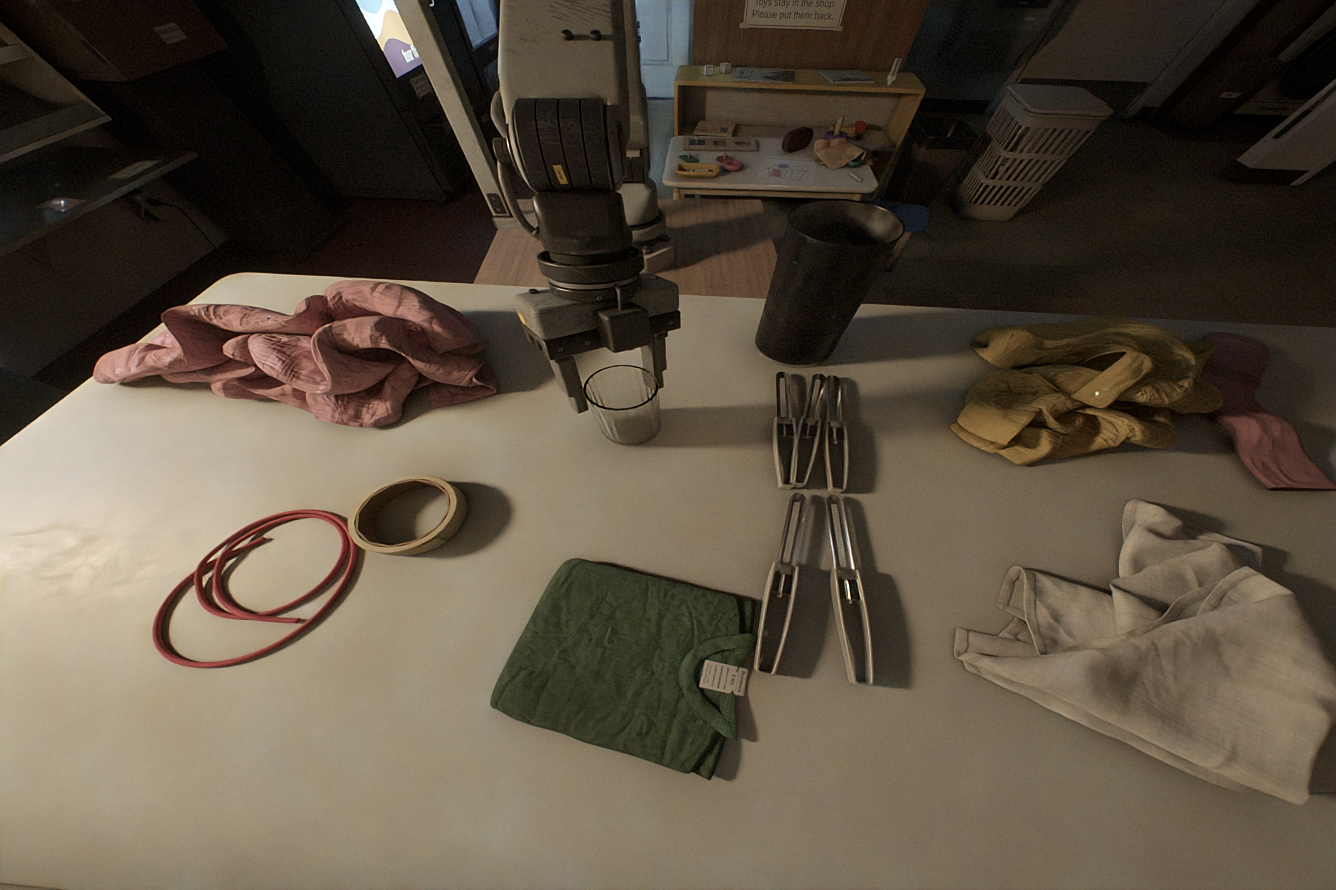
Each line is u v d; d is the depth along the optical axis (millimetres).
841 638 331
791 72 1969
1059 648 331
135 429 453
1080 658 304
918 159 2128
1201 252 2176
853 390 500
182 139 1548
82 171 1353
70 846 262
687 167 1608
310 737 296
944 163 2134
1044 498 416
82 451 435
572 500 409
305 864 258
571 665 317
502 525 392
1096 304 1901
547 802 277
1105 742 299
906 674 323
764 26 1883
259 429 455
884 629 342
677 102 1966
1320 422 479
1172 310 1881
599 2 235
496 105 242
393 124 1940
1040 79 3156
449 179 2199
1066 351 458
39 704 305
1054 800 280
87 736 294
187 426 456
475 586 359
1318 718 276
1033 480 428
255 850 262
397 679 317
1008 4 2547
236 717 302
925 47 3036
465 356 474
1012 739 300
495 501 407
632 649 326
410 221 2267
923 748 296
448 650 329
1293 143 2456
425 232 2201
